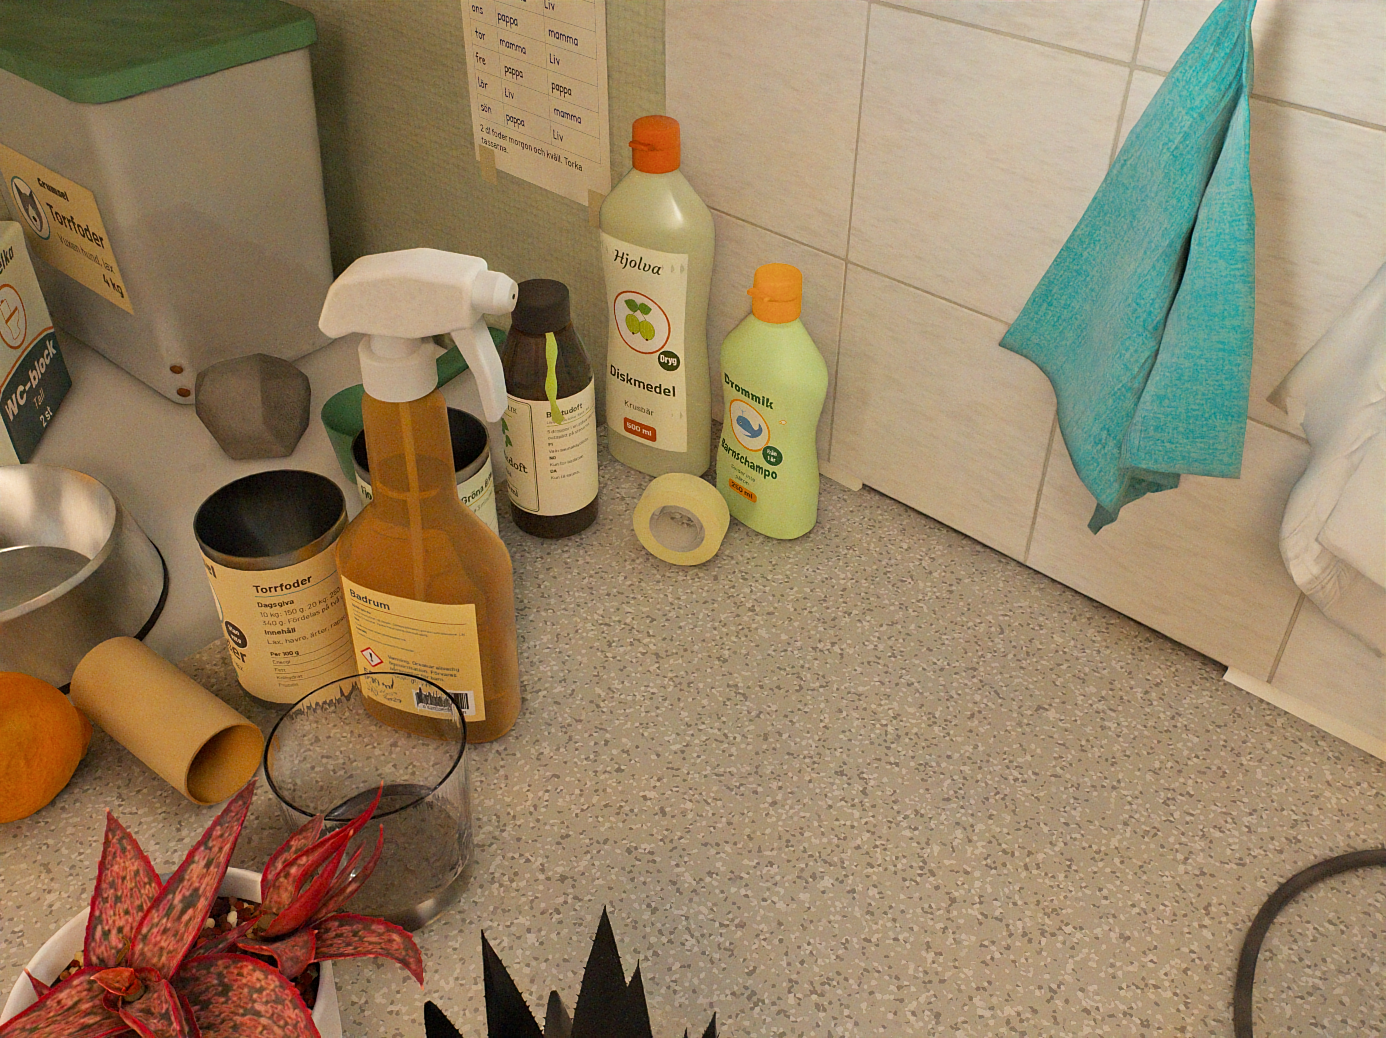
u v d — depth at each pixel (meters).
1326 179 0.551
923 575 0.766
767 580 0.762
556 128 0.896
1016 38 0.622
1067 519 0.731
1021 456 0.734
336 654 0.666
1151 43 0.577
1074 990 0.548
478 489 0.687
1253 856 0.604
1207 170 0.546
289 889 0.459
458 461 0.739
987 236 0.683
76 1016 0.425
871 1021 0.536
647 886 0.589
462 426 0.721
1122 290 0.582
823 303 0.787
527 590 0.753
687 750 0.655
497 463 0.942
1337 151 0.543
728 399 0.766
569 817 0.620
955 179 0.681
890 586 0.758
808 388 0.725
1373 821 0.621
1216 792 0.635
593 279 0.948
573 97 0.869
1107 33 0.589
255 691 0.672
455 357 0.972
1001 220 0.673
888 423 0.794
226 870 0.452
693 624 0.731
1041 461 0.725
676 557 0.769
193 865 0.456
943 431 0.766
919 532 0.800
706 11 0.747
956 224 0.693
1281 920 0.576
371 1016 0.536
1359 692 0.651
